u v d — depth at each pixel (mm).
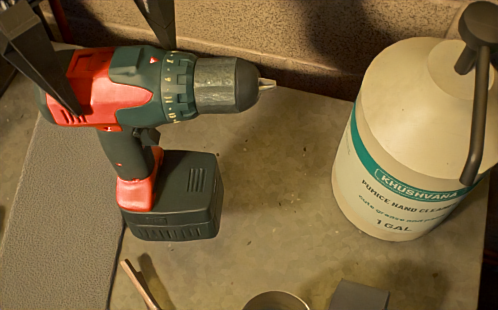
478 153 415
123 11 904
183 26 909
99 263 697
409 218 641
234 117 784
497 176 1104
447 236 728
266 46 908
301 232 727
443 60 516
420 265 713
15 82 798
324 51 886
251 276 704
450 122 525
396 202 613
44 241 704
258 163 760
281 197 743
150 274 702
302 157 764
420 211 619
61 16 887
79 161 745
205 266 708
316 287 701
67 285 684
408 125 538
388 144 548
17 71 801
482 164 541
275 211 736
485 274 1587
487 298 1561
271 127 780
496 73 580
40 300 676
